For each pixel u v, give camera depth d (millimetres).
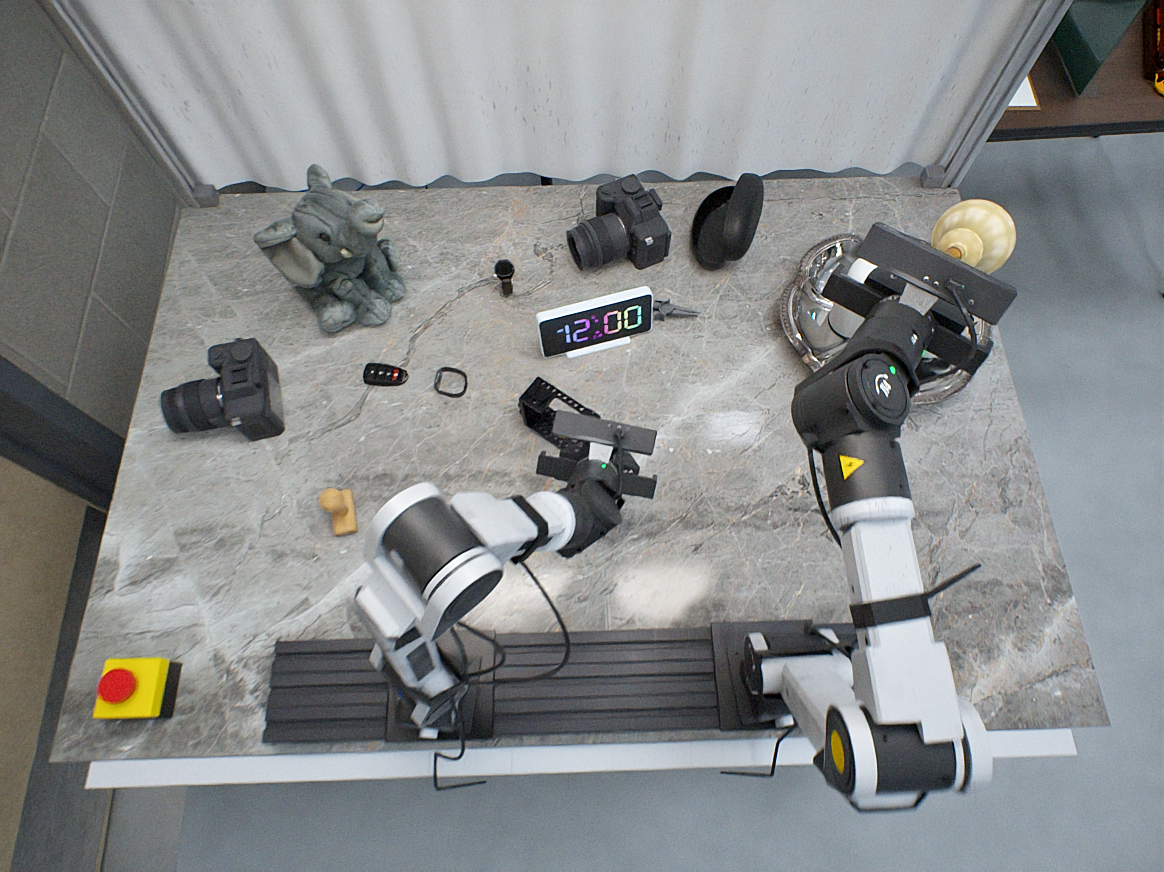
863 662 509
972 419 1100
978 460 1074
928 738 483
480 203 1264
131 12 992
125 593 1001
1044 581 1004
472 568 538
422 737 885
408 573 552
